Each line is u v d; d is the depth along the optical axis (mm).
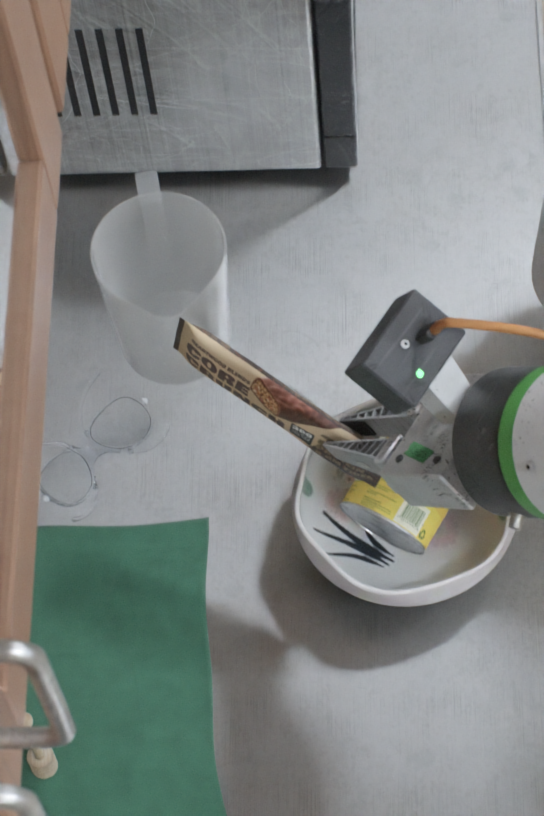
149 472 1782
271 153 1877
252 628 1715
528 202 1892
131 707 1687
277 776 1658
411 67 1963
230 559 1743
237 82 1786
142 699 1689
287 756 1665
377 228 1885
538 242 1725
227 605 1725
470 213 1888
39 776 1660
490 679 1688
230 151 1874
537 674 1689
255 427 1798
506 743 1663
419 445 1477
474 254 1869
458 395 1426
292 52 1751
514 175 1905
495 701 1680
